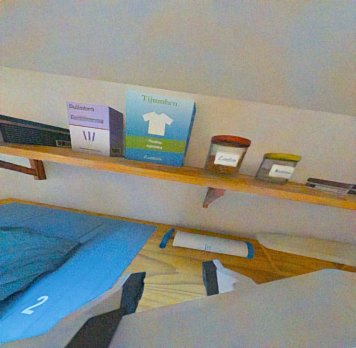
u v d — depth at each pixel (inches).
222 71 9.29
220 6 6.02
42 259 8.67
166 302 8.61
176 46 8.09
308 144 12.79
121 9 6.71
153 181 15.84
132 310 2.40
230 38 7.21
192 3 6.07
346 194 9.95
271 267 13.10
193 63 9.04
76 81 12.42
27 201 18.34
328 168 13.50
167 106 9.12
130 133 9.90
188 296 9.19
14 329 6.36
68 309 7.41
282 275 12.31
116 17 7.09
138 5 6.45
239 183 7.07
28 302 7.44
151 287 9.41
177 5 6.22
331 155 13.00
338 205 6.94
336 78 8.48
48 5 7.04
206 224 17.67
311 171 13.77
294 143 12.87
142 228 16.03
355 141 12.35
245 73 9.16
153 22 7.05
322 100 10.41
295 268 12.94
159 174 7.14
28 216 14.96
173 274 10.69
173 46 8.12
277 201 15.45
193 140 13.59
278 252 15.04
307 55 7.43
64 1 6.76
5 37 9.36
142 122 9.58
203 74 9.79
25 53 10.50
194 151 14.02
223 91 11.14
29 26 8.32
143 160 10.73
